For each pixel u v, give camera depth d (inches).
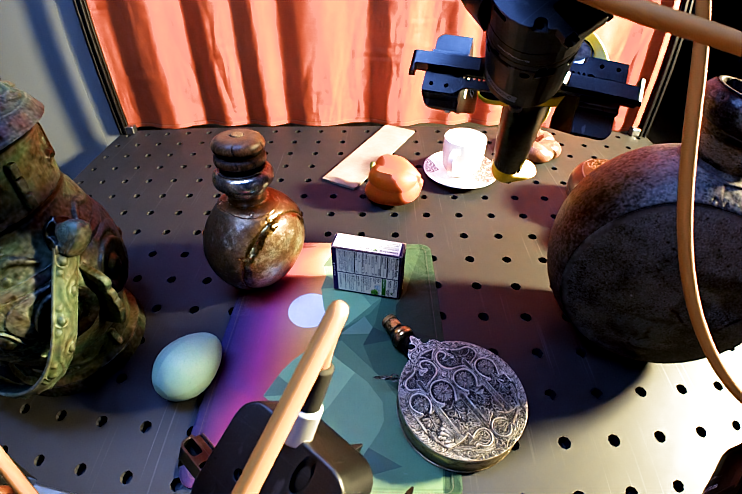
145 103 34.17
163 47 30.36
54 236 11.74
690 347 13.43
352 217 24.23
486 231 22.90
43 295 12.02
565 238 14.16
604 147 30.73
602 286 13.65
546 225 23.20
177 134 34.10
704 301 12.08
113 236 14.71
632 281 12.85
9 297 11.36
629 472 12.60
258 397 15.31
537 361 16.31
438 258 21.26
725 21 132.90
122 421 14.59
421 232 22.97
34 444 13.64
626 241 12.33
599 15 6.38
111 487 12.67
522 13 6.78
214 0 28.12
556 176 27.36
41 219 11.99
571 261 13.93
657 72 29.64
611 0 3.30
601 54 11.85
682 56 166.17
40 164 11.92
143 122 35.60
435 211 24.49
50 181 12.40
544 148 28.14
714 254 11.03
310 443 4.51
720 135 10.24
